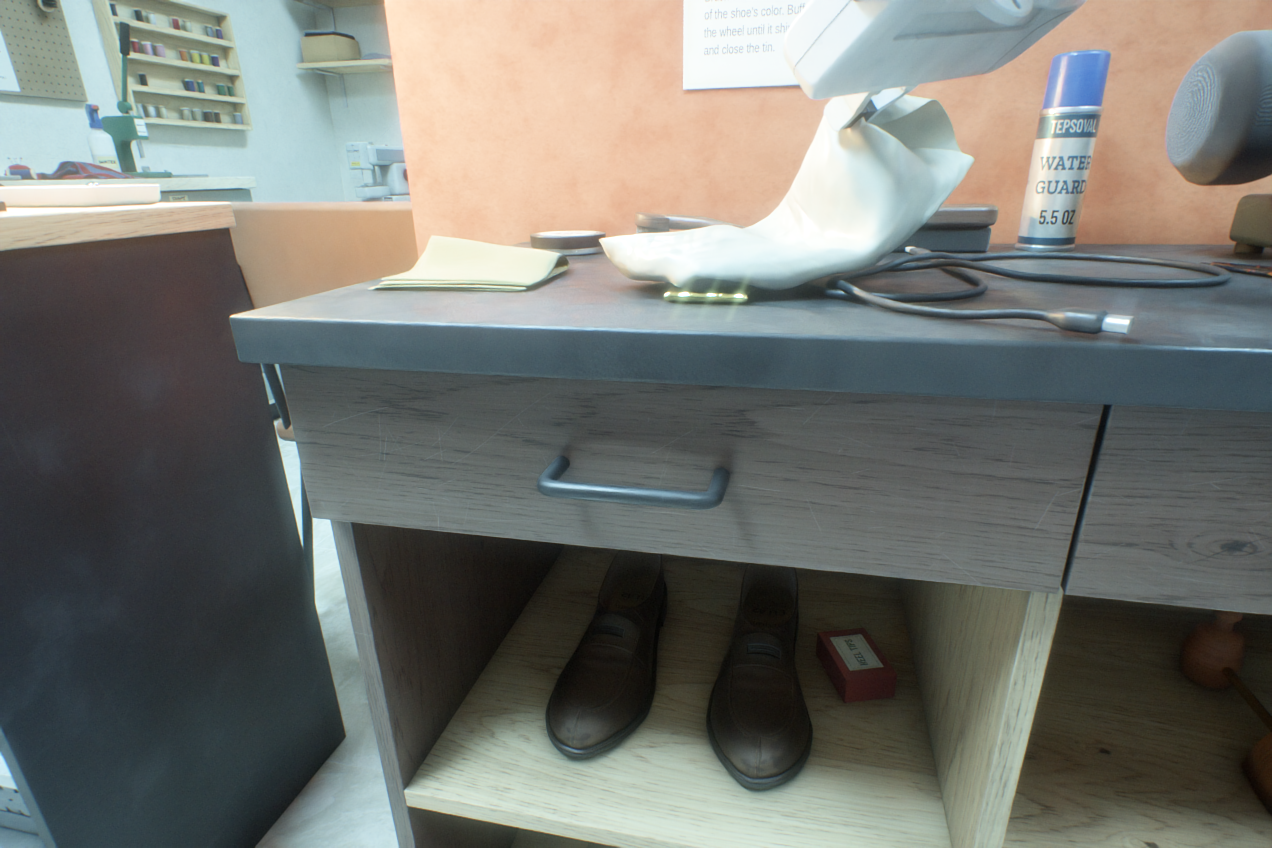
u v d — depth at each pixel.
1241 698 0.702
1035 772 0.620
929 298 0.421
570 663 0.707
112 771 0.773
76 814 0.735
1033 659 0.431
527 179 0.832
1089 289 0.463
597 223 0.833
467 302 0.453
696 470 0.413
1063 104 0.626
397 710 0.591
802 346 0.353
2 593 0.652
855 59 0.335
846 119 0.431
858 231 0.450
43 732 0.697
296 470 2.279
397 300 0.464
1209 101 0.536
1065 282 0.485
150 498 0.797
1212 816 0.575
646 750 0.649
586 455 0.426
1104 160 0.700
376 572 0.547
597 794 0.604
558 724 0.642
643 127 0.782
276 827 1.027
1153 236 0.715
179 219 0.797
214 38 2.926
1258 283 0.474
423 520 0.471
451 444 0.444
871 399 0.375
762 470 0.404
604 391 0.407
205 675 0.890
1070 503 0.372
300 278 1.169
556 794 0.604
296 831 1.020
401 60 0.813
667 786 0.611
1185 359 0.317
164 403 0.807
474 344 0.392
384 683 0.569
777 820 0.577
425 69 0.811
